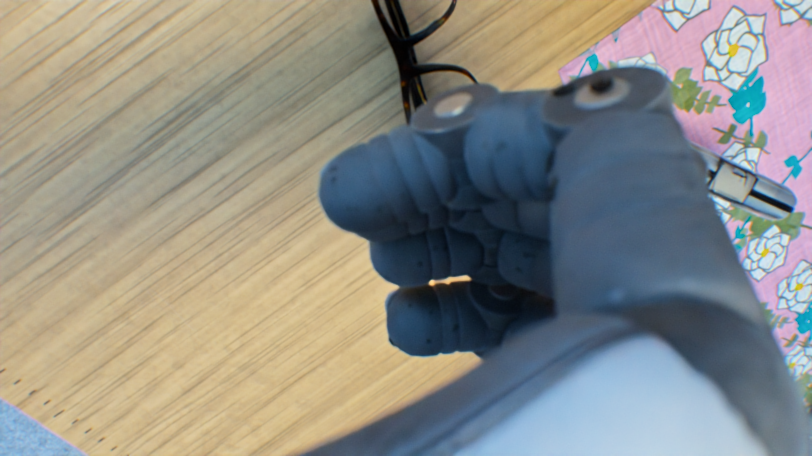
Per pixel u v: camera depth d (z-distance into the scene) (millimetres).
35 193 296
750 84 380
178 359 357
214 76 295
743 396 50
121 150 298
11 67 271
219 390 374
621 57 348
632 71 98
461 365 419
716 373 51
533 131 100
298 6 291
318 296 364
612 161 80
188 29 283
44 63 273
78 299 325
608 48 343
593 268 66
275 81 303
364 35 305
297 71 304
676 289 60
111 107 289
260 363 374
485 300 169
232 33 289
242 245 337
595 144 84
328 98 314
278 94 307
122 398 358
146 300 336
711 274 60
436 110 116
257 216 332
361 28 304
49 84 277
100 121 290
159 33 280
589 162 82
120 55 280
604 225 70
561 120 94
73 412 354
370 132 328
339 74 310
